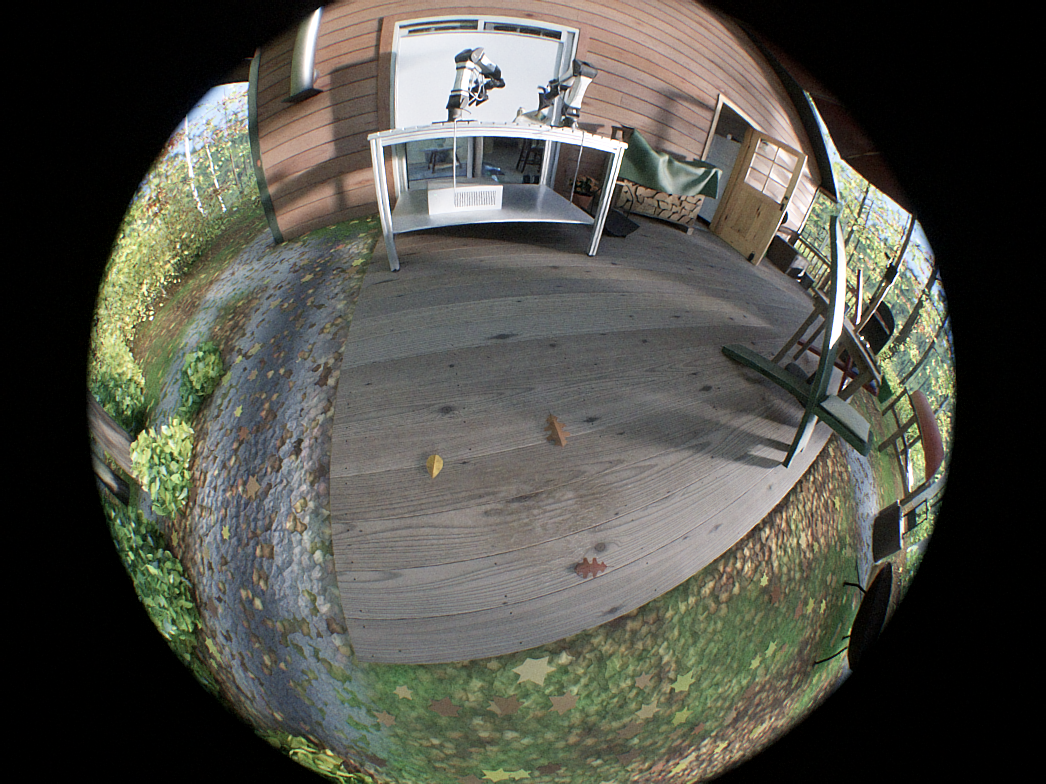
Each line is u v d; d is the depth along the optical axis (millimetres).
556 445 814
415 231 1617
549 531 664
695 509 713
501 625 505
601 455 807
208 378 696
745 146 1606
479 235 1601
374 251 1432
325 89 658
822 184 1559
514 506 697
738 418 944
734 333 1322
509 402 886
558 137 880
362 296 1151
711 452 839
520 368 971
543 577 590
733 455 837
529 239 1617
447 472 732
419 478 711
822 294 765
